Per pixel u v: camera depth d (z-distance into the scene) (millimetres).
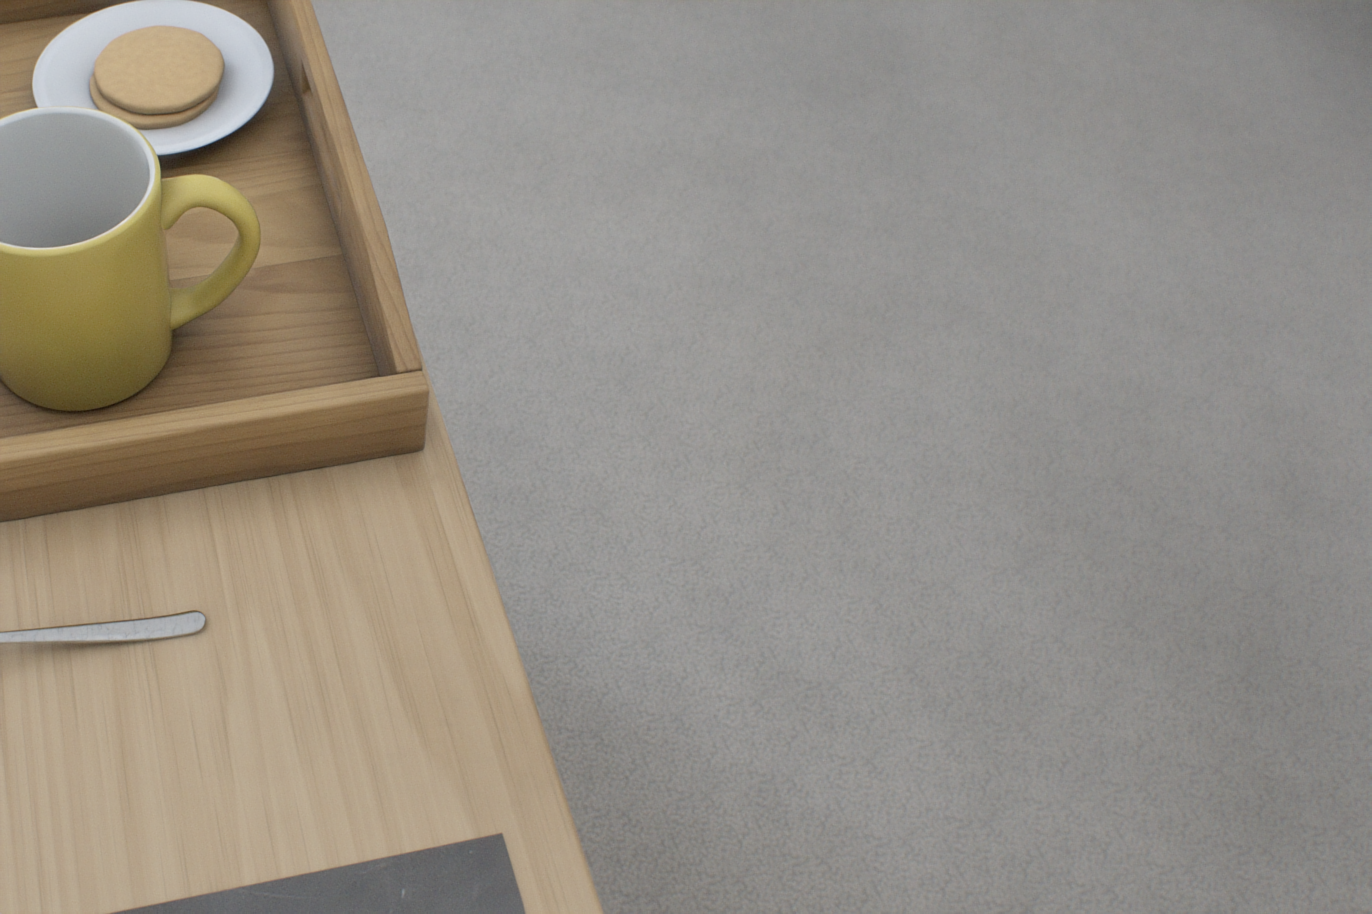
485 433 1172
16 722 529
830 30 1489
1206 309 1251
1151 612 1066
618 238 1306
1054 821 967
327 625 553
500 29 1491
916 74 1446
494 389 1200
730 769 993
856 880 945
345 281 650
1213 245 1298
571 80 1441
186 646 548
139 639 547
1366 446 1158
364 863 495
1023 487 1136
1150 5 1516
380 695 535
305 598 560
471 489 1139
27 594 562
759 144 1382
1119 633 1055
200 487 590
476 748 521
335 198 661
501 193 1342
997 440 1165
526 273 1280
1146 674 1034
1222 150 1377
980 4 1516
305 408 567
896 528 1113
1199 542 1103
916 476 1143
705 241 1303
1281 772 987
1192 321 1242
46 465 560
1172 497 1129
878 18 1501
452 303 1259
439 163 1367
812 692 1029
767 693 1028
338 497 589
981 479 1141
